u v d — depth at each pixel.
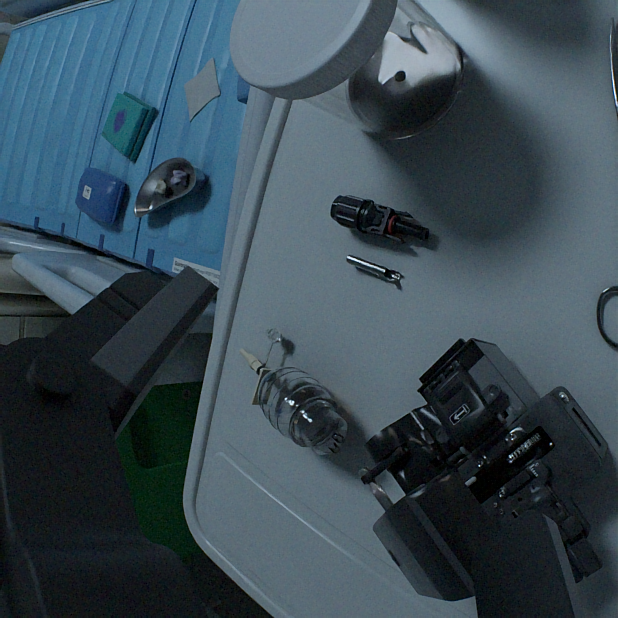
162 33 1.047
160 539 1.111
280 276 0.332
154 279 0.078
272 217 0.338
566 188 0.212
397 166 0.276
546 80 0.215
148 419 1.220
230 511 0.363
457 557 0.137
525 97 0.224
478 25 0.238
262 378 0.319
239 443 0.356
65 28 1.386
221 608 1.800
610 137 0.195
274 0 0.205
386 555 0.272
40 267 0.955
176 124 0.958
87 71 1.344
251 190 0.350
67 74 1.374
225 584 1.778
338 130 0.303
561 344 0.214
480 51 0.239
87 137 1.265
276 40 0.203
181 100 0.953
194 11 0.964
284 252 0.330
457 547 0.138
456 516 0.144
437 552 0.143
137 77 1.094
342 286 0.299
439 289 0.258
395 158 0.276
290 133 0.330
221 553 0.372
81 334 0.057
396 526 0.163
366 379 0.287
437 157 0.259
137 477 1.117
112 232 1.127
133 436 1.172
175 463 1.238
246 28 0.217
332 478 0.301
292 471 0.322
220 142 0.862
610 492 0.192
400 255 0.274
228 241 0.443
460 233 0.251
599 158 0.200
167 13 1.044
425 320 0.263
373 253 0.286
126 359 0.054
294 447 0.321
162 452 1.225
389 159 0.279
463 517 0.143
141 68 1.085
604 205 0.200
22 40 1.491
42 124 1.424
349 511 0.291
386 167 0.280
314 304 0.313
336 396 0.300
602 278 0.201
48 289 0.866
